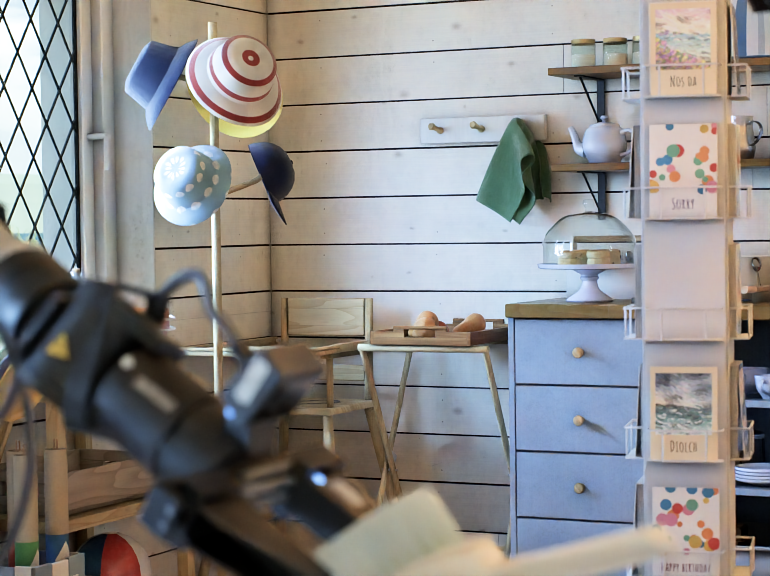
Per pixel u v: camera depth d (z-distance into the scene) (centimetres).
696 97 336.1
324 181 629.0
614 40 569.0
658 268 338.7
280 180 538.3
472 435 610.3
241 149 621.1
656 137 337.1
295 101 632.5
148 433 107.8
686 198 335.7
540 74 595.4
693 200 335.4
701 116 336.1
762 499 569.0
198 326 597.6
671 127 336.6
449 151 609.6
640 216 340.9
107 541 513.1
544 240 556.0
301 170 632.5
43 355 111.7
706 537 336.4
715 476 337.7
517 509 554.9
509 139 590.3
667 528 338.0
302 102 631.4
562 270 594.7
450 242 610.6
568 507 548.1
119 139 578.4
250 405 104.5
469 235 607.6
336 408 584.2
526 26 596.9
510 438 555.1
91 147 574.2
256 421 105.4
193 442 106.6
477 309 607.4
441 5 608.9
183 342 589.8
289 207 634.9
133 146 576.4
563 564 97.7
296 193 633.6
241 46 525.3
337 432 630.3
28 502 135.9
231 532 100.8
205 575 590.3
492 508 607.7
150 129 573.6
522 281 600.5
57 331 111.9
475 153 605.8
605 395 542.2
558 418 548.5
